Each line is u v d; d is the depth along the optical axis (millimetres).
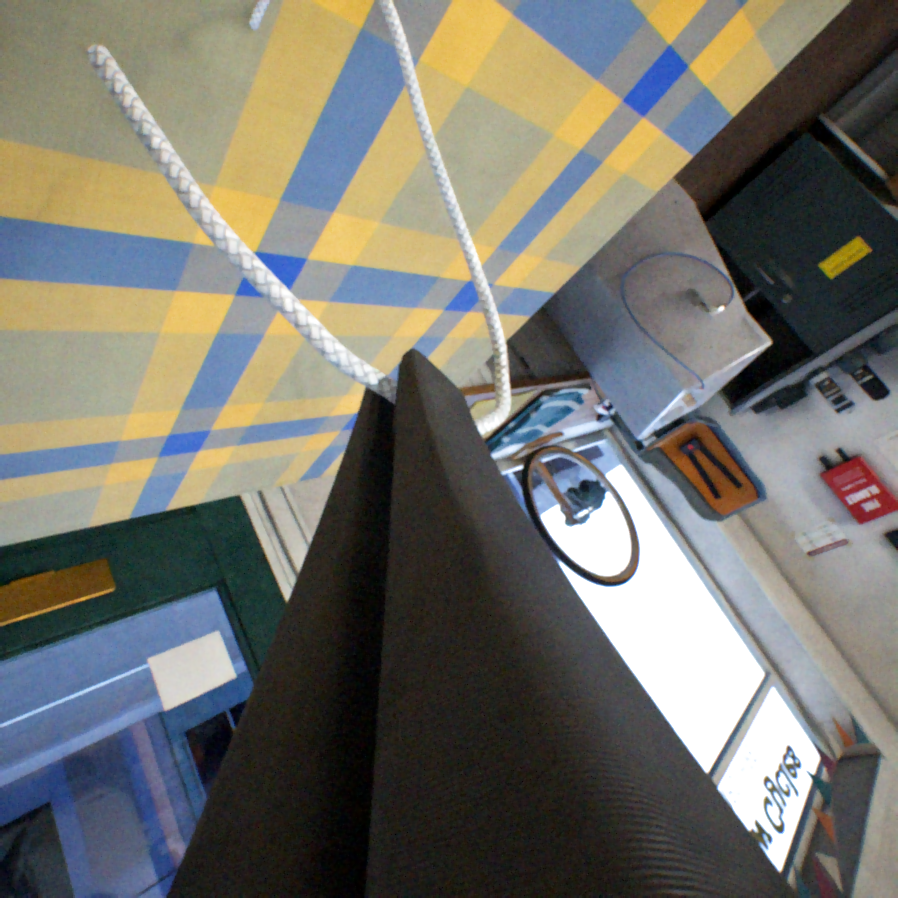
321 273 391
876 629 2588
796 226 2164
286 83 258
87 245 282
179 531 1242
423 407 79
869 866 1902
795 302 2207
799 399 2608
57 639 1014
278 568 1324
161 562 1184
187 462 546
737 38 384
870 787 2204
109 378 380
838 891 1819
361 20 249
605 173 453
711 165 2102
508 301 575
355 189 337
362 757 51
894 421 2420
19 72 206
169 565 1190
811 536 2717
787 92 1903
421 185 361
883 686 2604
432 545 54
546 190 434
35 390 356
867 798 2155
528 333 1833
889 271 1986
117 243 290
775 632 2592
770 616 2596
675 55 369
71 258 285
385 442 89
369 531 73
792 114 2057
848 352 2342
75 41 206
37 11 193
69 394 375
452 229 419
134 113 87
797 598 2778
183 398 445
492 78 313
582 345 1671
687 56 376
